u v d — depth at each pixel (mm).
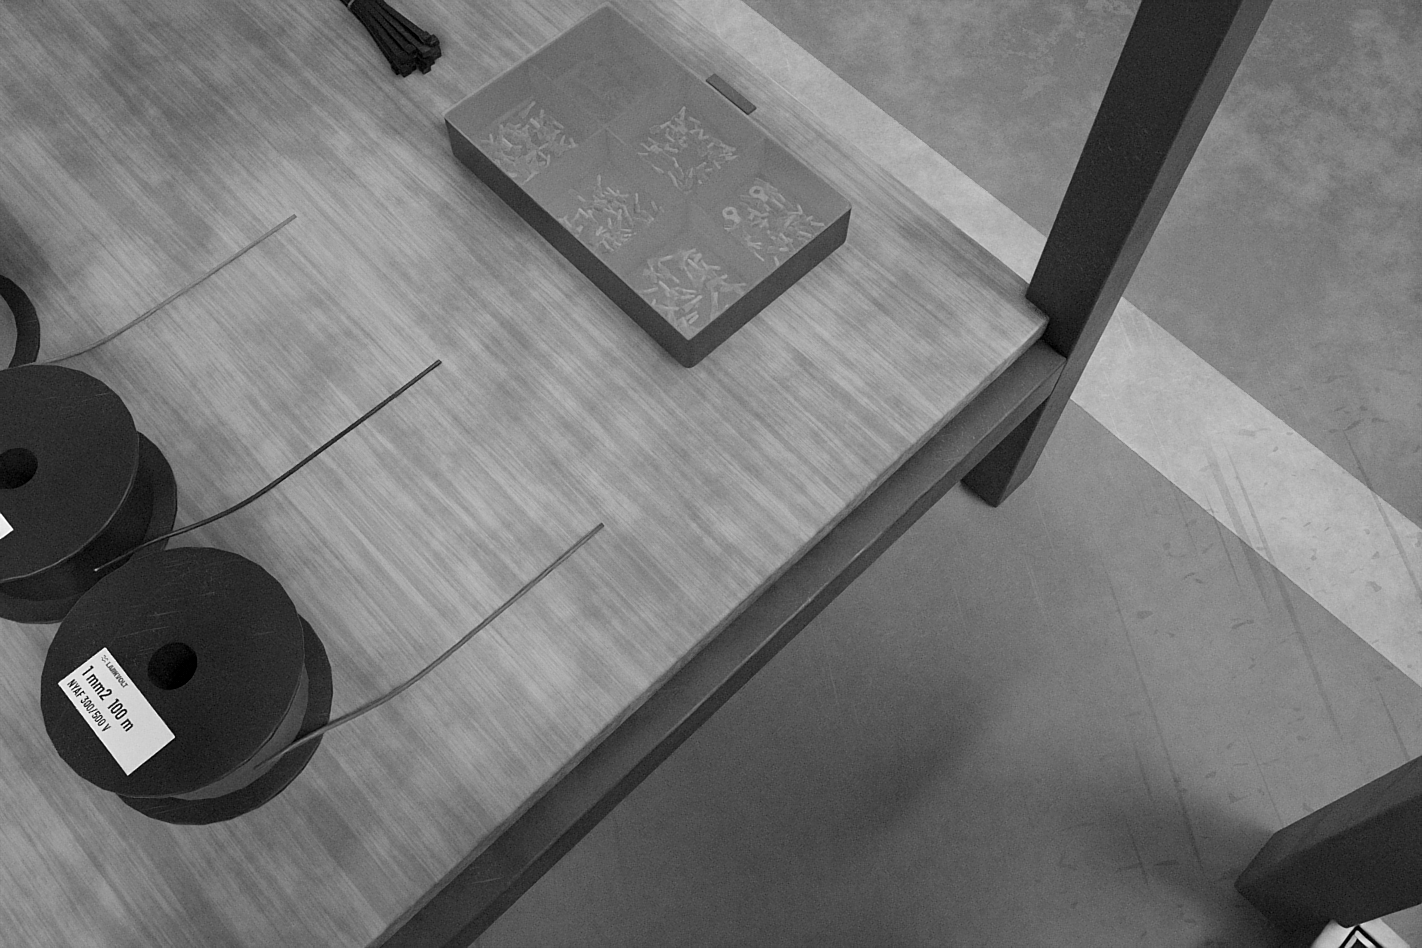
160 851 601
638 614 656
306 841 604
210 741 567
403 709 632
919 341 730
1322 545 921
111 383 710
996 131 1084
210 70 810
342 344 723
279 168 777
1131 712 865
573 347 725
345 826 607
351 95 803
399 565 665
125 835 604
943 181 1059
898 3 1147
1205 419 965
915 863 819
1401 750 857
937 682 872
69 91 801
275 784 612
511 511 680
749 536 676
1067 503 933
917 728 858
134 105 797
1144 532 924
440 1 839
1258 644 888
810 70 1110
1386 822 638
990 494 921
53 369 648
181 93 801
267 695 576
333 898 593
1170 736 858
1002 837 827
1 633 646
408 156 783
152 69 810
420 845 604
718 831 826
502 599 658
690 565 668
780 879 814
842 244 759
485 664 643
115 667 581
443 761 621
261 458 691
